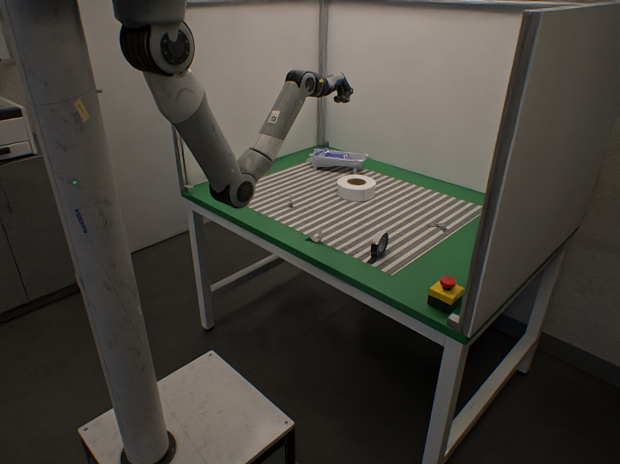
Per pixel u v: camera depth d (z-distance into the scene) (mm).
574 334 2058
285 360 2121
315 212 1767
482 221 1019
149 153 2785
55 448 1721
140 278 2693
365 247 1538
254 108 2091
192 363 1690
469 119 1874
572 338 2070
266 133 1290
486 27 1710
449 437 1513
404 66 1997
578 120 1197
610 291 1890
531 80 868
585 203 1629
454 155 1975
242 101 2029
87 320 2361
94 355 2143
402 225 1677
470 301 1121
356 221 1703
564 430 1803
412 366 2093
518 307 2203
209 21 1787
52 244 2348
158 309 2442
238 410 1507
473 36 1753
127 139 2655
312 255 1493
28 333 2273
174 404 1527
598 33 1067
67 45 802
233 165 1185
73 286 2555
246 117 2075
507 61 1699
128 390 1172
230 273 2744
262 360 2120
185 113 1025
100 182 927
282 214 1750
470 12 1731
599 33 1072
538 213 1224
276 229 1647
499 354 2164
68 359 2120
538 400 1930
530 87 876
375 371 2065
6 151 2049
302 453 1707
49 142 863
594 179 1600
